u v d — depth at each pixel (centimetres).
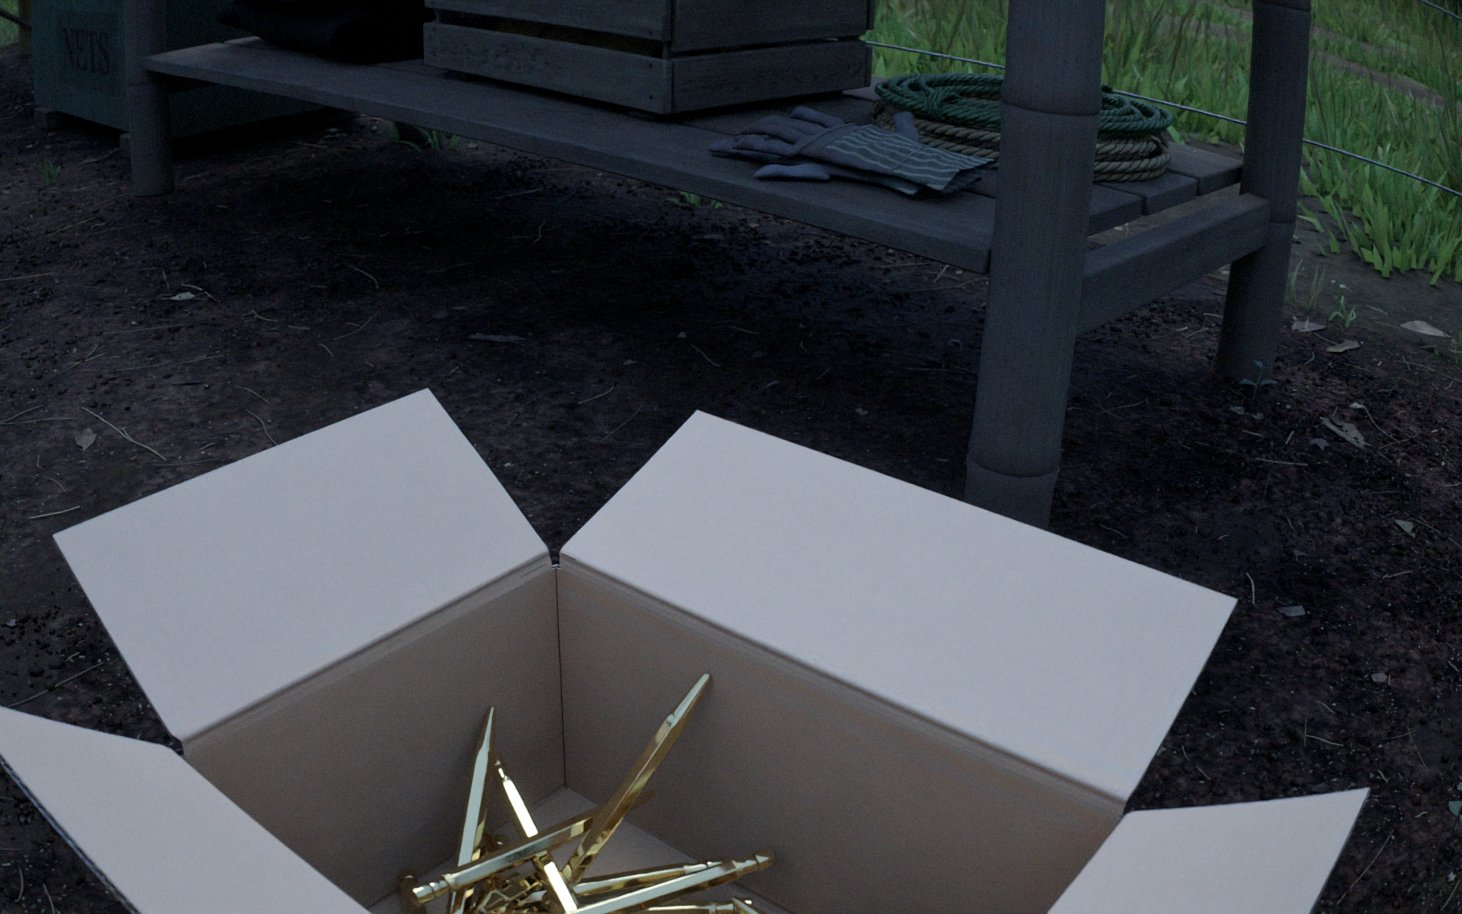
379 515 61.4
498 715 65.1
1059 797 49.6
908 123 110.7
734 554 62.0
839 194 102.2
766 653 58.0
